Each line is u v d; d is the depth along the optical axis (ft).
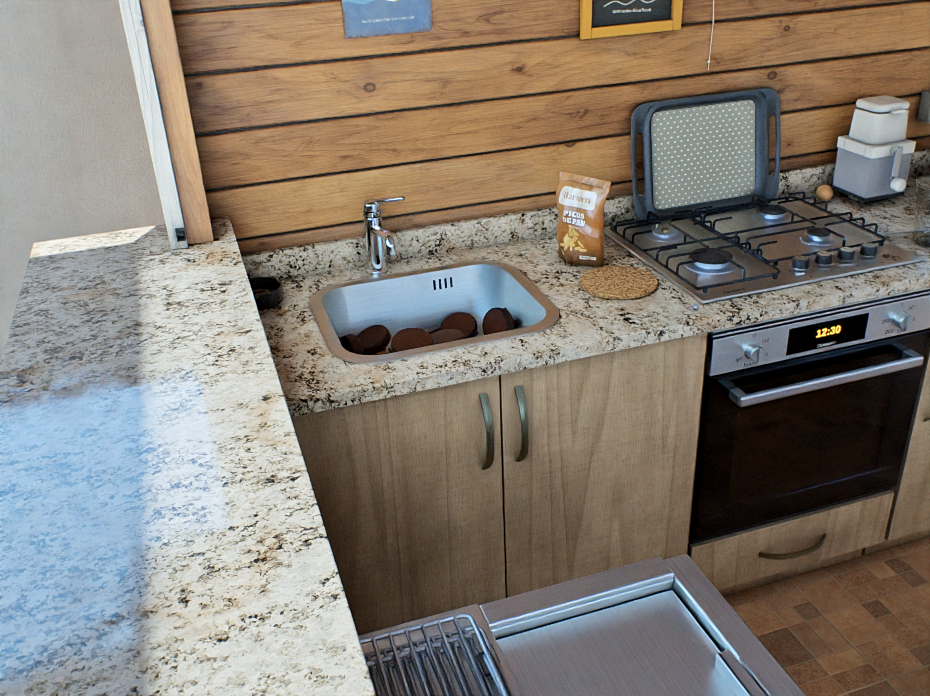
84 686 2.772
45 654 2.897
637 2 7.022
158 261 5.951
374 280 6.885
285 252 6.945
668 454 6.592
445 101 6.901
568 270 6.922
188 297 5.399
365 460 5.765
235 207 6.742
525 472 6.233
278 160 6.692
